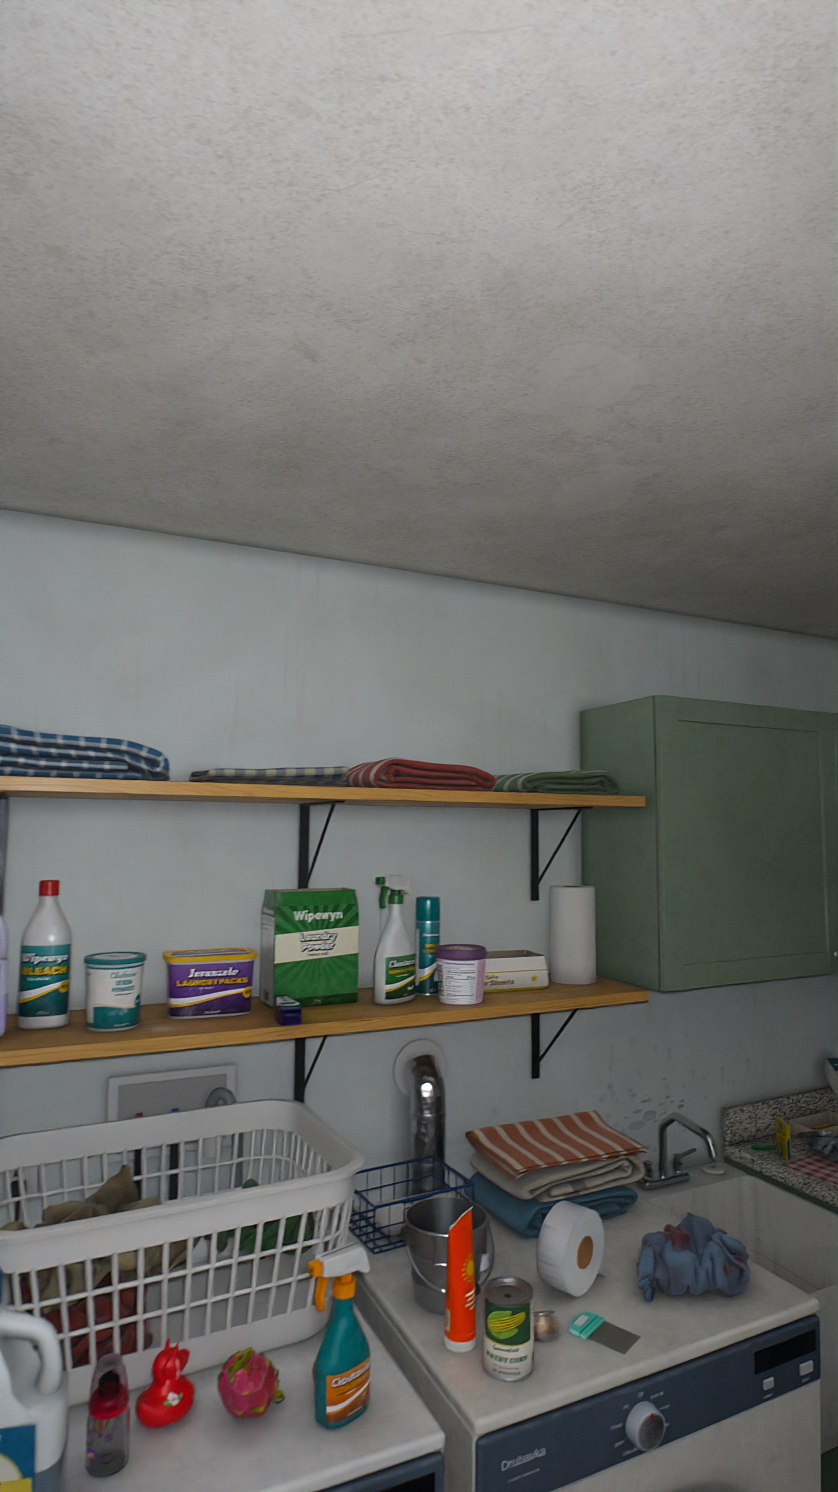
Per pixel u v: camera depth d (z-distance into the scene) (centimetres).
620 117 73.4
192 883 175.7
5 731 139.3
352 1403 108.9
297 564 192.6
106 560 174.0
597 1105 215.2
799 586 214.6
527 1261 151.9
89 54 67.2
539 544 185.5
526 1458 111.4
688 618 244.7
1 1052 131.2
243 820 181.7
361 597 199.0
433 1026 197.0
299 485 154.5
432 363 113.7
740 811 204.5
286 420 129.9
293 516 169.9
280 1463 101.3
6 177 80.3
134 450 140.2
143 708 174.6
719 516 167.9
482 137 75.8
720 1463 126.5
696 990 233.2
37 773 140.2
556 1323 130.3
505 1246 157.6
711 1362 126.7
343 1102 185.6
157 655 176.8
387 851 195.9
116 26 64.7
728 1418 128.1
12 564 165.8
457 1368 120.6
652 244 89.8
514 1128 181.0
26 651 165.6
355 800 165.2
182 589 180.4
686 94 70.8
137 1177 148.7
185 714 178.3
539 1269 140.0
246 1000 160.9
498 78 69.6
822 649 269.6
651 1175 211.6
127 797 158.9
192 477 151.1
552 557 194.2
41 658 166.7
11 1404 89.2
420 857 199.5
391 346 109.7
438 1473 105.7
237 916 179.2
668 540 182.1
